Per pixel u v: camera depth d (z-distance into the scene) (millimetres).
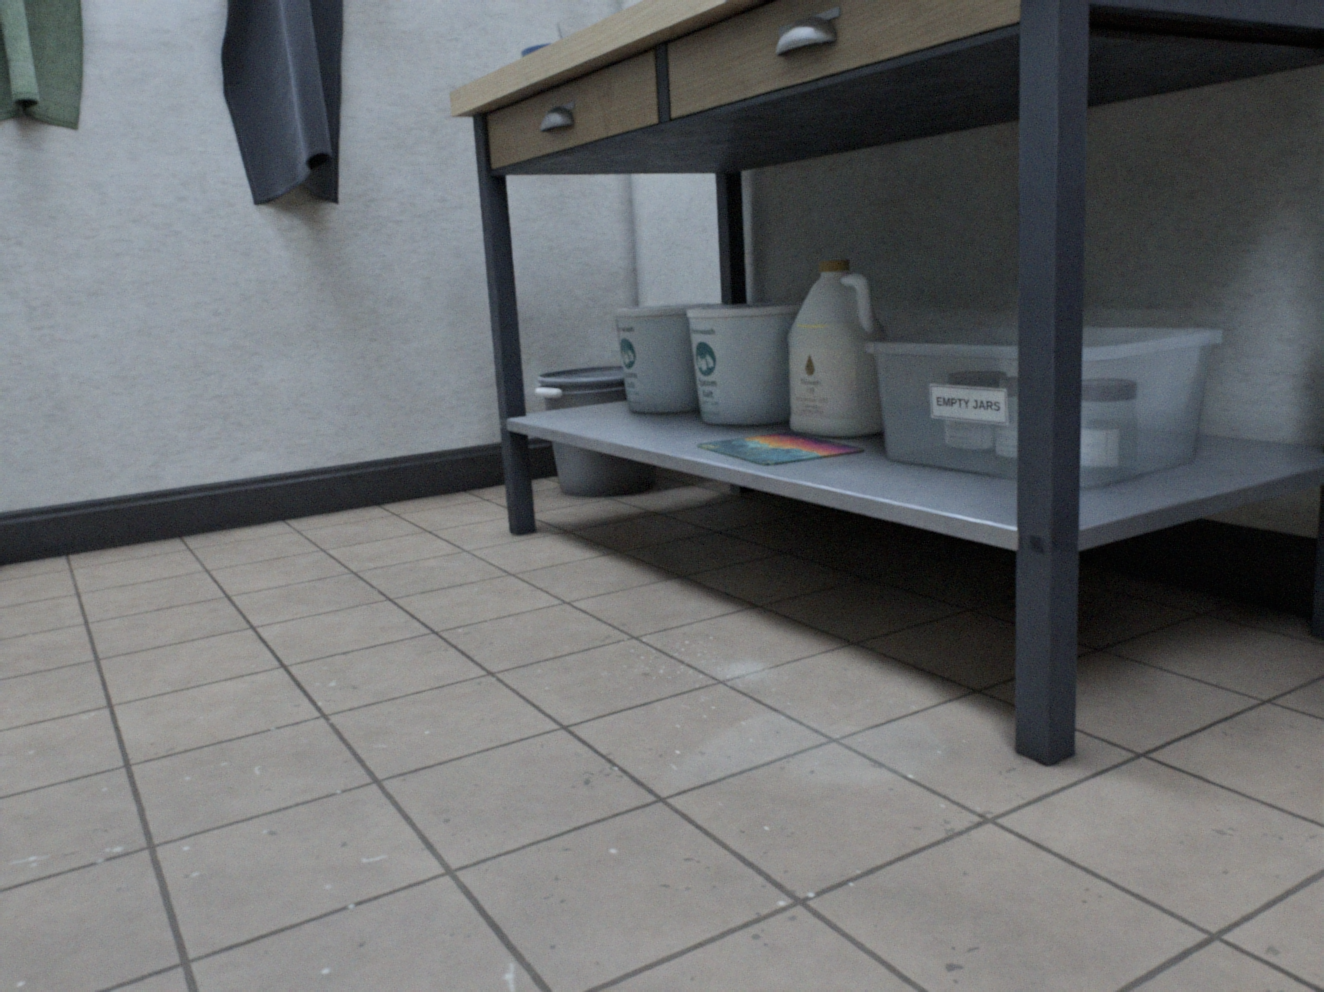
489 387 2514
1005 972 730
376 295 2350
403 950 793
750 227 2248
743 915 811
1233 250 1386
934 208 1808
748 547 1863
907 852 884
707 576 1704
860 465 1349
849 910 810
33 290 2022
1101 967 729
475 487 2521
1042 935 767
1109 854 863
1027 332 957
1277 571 1391
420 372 2425
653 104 1434
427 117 2353
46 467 2074
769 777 1026
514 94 1727
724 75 1292
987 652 1312
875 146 1807
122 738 1208
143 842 974
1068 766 1013
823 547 1834
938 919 792
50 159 2006
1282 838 871
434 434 2462
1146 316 1505
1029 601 1002
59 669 1450
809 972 742
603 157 1725
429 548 1989
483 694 1274
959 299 1792
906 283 1890
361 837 960
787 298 2179
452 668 1366
